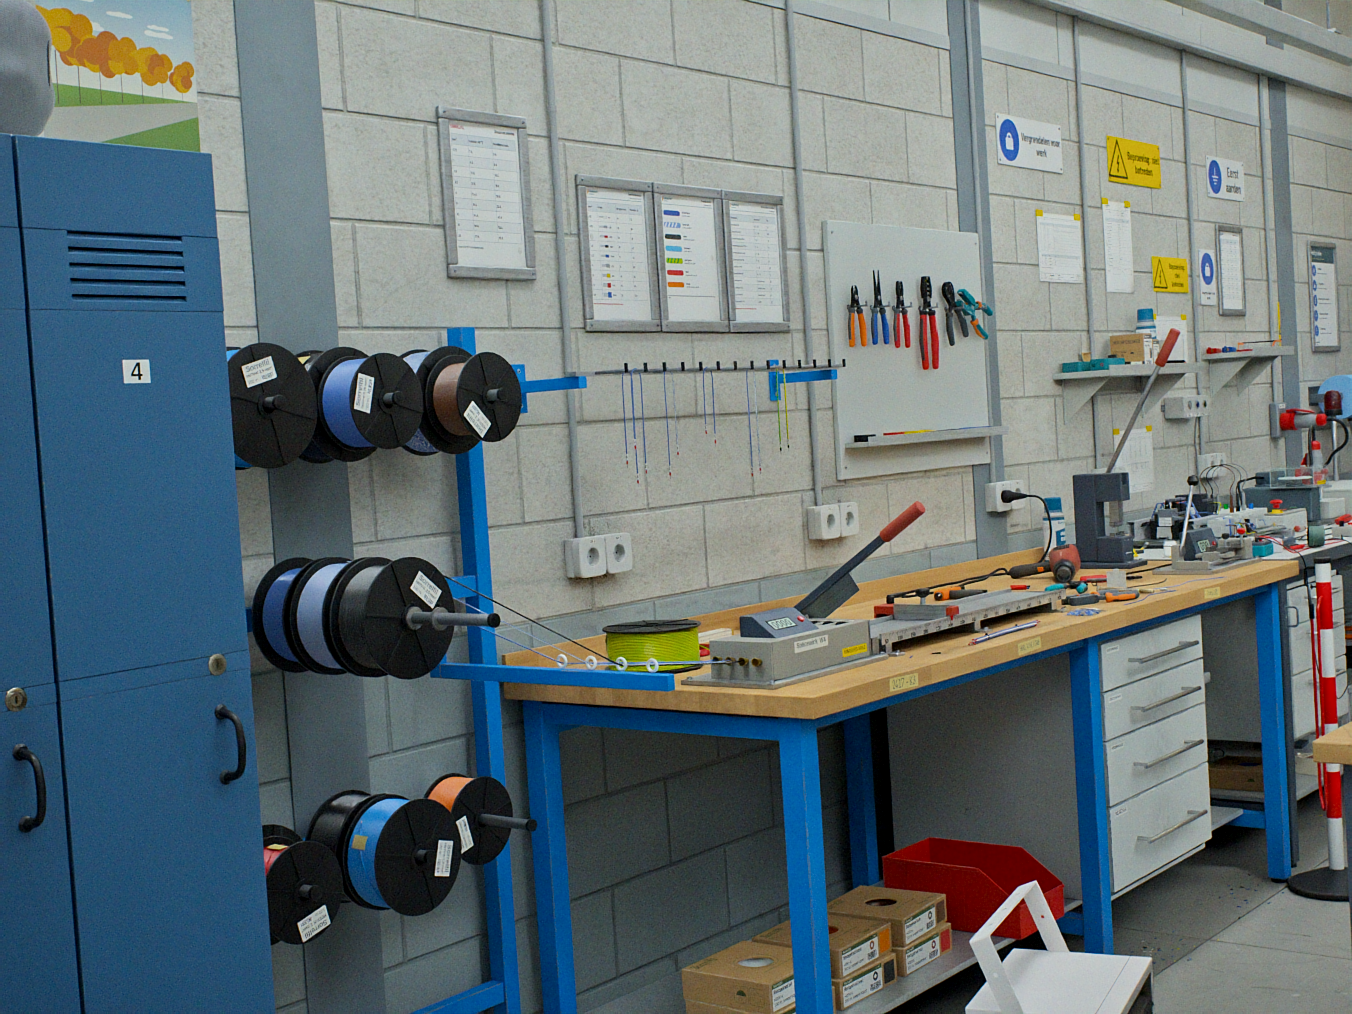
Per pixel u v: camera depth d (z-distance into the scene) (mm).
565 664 3160
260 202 3120
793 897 3170
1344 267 7612
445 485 3463
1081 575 4902
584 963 3747
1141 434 5965
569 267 3756
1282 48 7067
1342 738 2426
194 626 2383
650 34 3983
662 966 3948
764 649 3219
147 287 2336
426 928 3399
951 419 4953
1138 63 6014
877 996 3591
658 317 3966
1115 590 4300
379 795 3092
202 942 2382
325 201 3235
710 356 4131
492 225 3572
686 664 3156
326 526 3221
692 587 4060
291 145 3177
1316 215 7353
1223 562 4816
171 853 2347
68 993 2225
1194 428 6262
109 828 2275
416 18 3428
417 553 3402
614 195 3868
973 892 3969
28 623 2192
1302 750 5772
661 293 3977
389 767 3334
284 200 3162
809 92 4471
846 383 4543
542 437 3681
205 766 2392
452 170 3488
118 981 2281
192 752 2376
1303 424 6828
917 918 3761
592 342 3809
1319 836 5446
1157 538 5650
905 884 4081
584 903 3751
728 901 4140
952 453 4954
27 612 2192
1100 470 5645
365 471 3304
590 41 3823
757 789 4238
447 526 3465
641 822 3902
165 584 2348
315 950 3182
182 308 2378
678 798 4004
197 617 2387
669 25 4037
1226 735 5250
